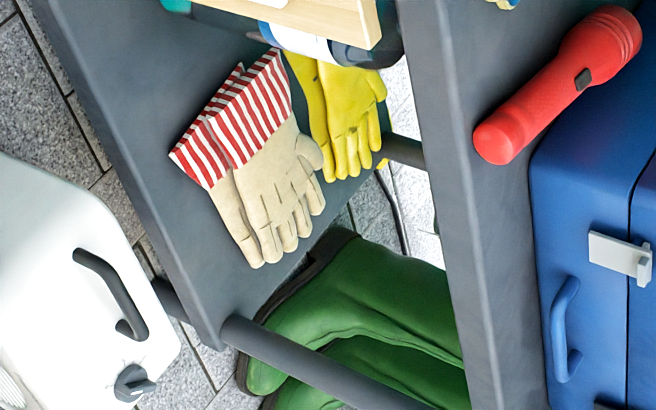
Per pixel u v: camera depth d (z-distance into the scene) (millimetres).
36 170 812
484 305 759
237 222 1097
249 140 1039
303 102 1153
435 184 684
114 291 766
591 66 684
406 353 1549
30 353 762
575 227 745
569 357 858
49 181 798
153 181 988
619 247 713
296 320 1424
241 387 1420
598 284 778
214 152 1022
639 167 698
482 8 601
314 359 1098
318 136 1192
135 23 903
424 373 1515
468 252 719
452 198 684
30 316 750
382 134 1317
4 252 753
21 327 746
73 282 776
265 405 1507
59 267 761
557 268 794
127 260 818
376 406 1049
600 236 718
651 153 706
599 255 733
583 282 787
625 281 756
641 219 697
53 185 794
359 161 1270
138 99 936
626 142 717
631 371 835
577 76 670
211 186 1045
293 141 1103
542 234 775
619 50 693
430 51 593
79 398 823
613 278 761
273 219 1115
